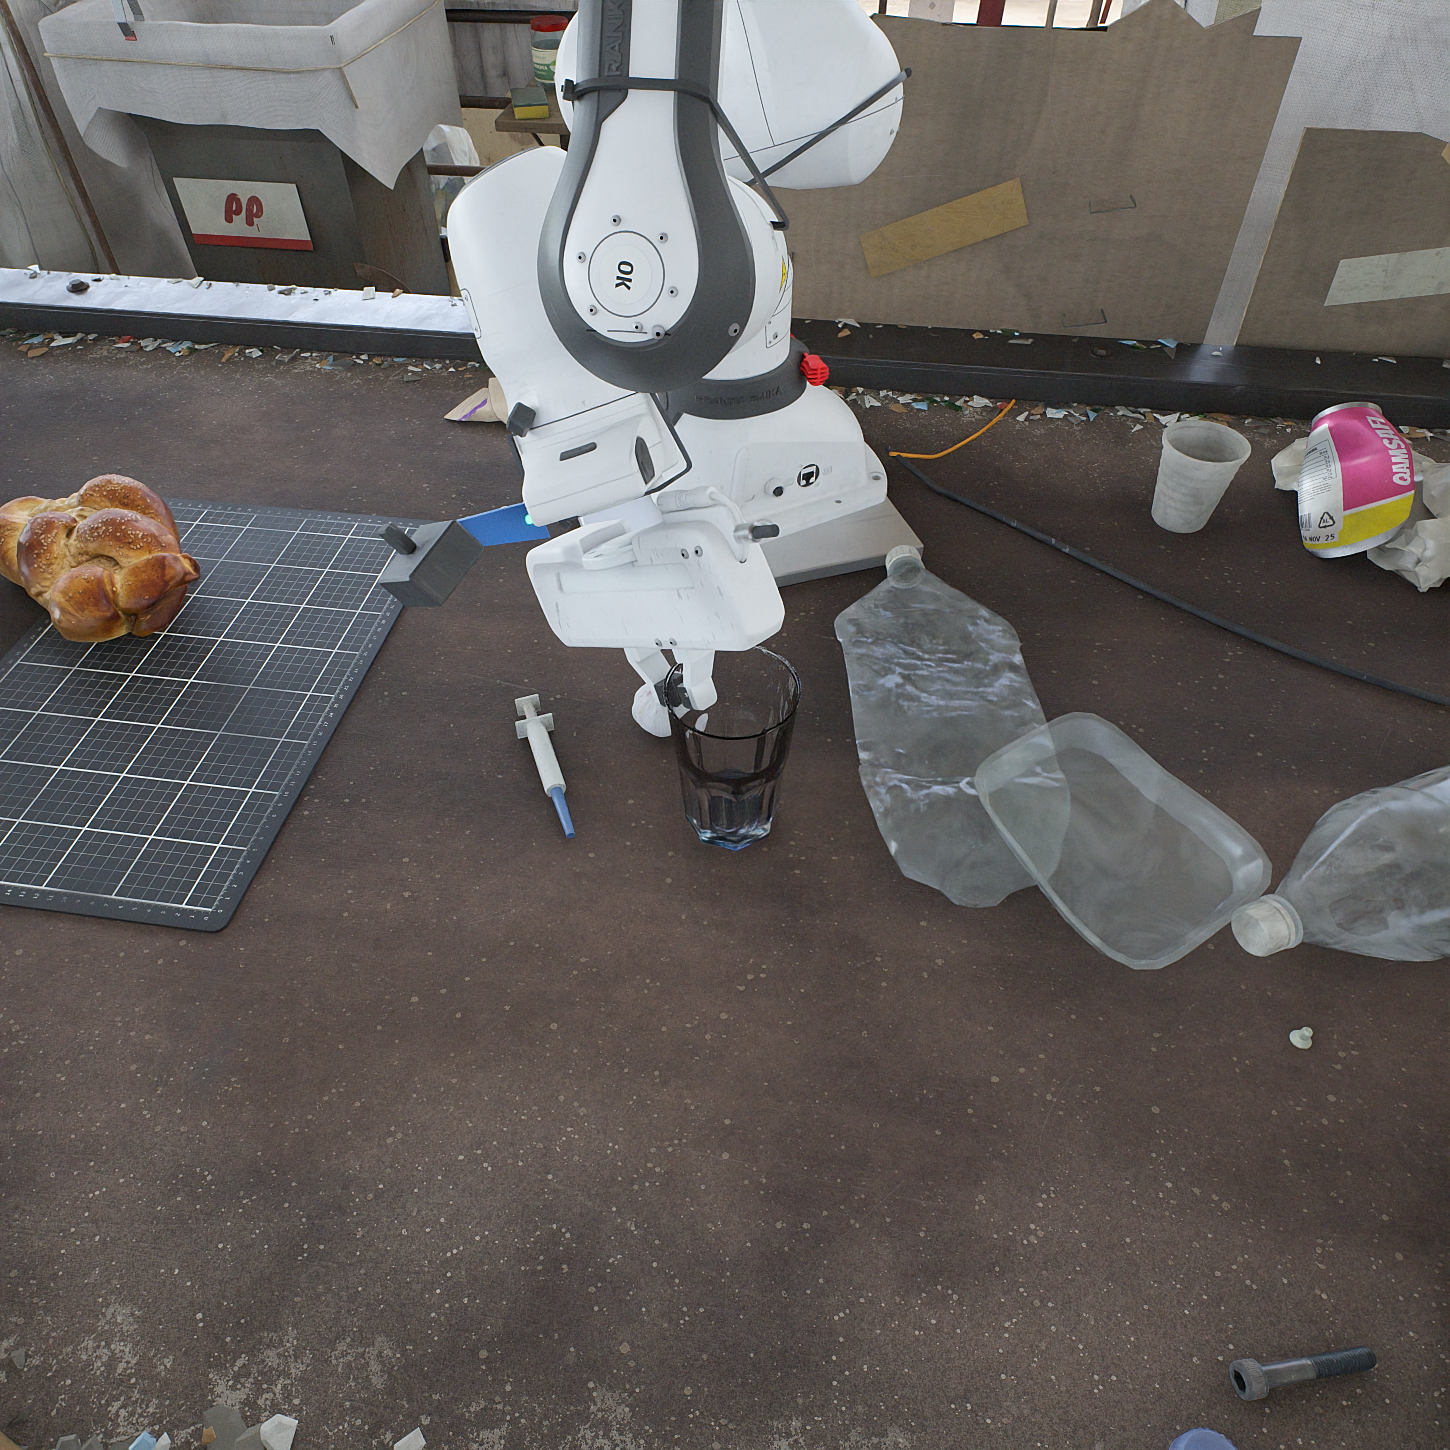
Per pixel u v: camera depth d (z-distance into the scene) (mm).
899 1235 545
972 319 1169
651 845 720
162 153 2066
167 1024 629
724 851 717
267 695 820
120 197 2290
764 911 683
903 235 1119
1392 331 1130
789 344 897
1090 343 1148
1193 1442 468
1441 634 867
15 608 899
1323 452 947
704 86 437
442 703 817
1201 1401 493
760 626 579
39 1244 544
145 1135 583
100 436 1090
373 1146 578
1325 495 948
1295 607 892
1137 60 986
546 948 665
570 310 468
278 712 807
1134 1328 515
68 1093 600
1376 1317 517
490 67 2417
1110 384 1103
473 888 696
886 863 709
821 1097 596
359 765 772
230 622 880
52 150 2108
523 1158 573
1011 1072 606
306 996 642
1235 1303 522
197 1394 497
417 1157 574
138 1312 522
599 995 641
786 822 734
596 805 745
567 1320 518
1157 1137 580
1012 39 989
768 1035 623
